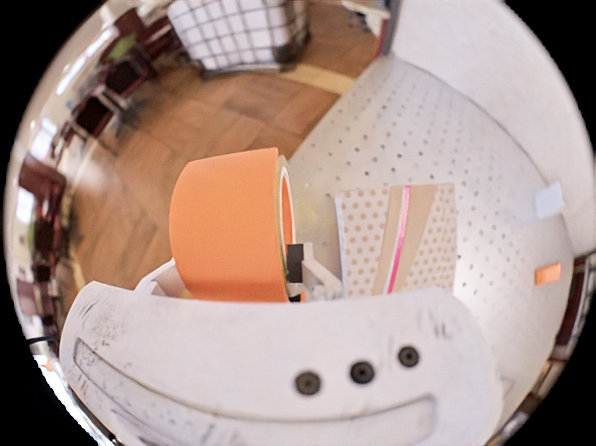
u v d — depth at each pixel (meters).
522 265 0.305
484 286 0.319
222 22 0.918
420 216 0.255
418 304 0.054
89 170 1.657
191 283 0.082
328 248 0.382
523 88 0.184
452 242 0.254
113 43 0.925
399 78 0.489
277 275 0.078
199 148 1.370
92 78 2.163
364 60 1.497
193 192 0.079
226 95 1.508
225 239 0.075
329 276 0.080
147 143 1.499
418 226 0.257
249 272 0.078
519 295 0.285
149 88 1.879
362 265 0.266
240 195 0.077
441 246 0.256
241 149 1.316
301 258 0.093
